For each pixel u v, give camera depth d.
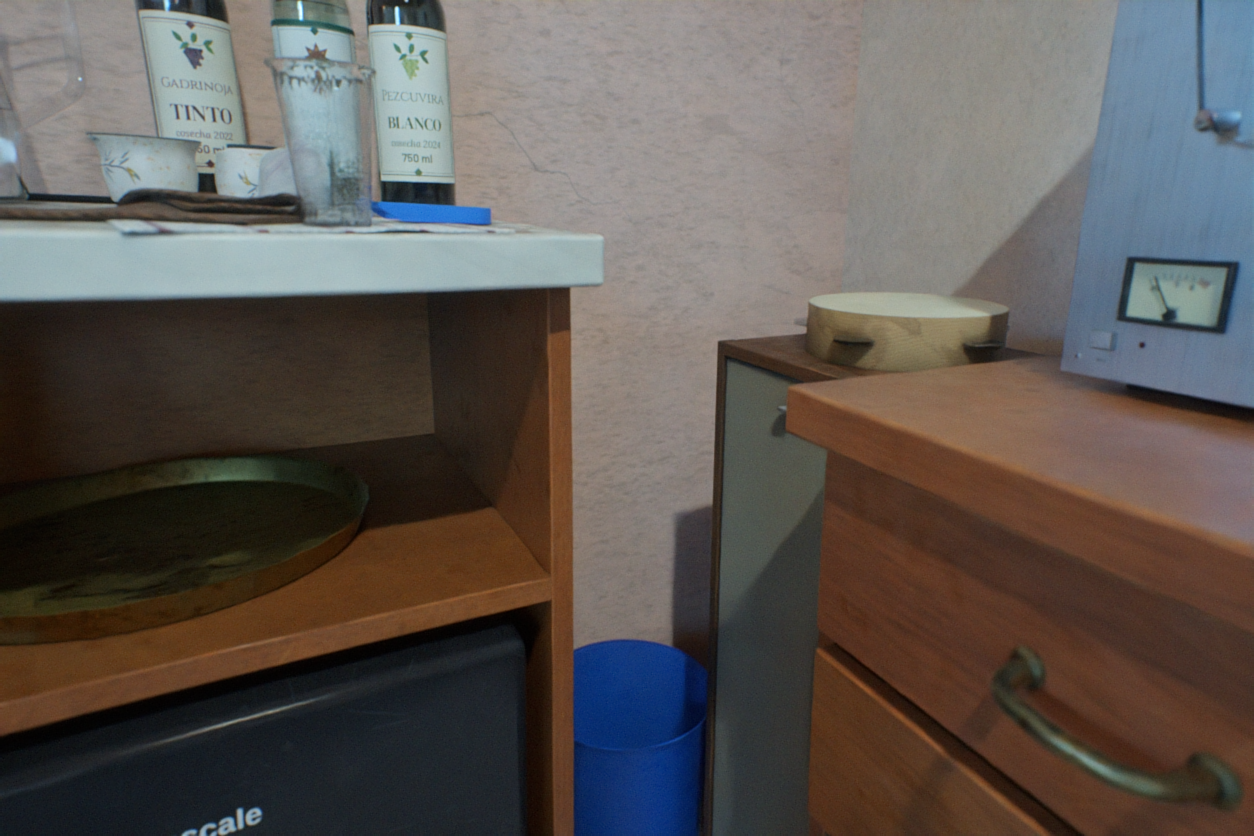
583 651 1.223
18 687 0.535
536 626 0.724
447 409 0.981
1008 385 0.616
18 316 0.854
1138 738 0.404
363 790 0.619
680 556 1.320
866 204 1.287
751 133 1.218
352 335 0.994
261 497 0.836
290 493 0.847
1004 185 1.061
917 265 1.202
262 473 0.880
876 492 0.548
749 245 1.257
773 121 1.231
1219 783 0.369
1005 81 1.050
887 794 0.569
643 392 1.225
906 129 1.201
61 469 0.895
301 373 0.977
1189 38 0.528
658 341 1.219
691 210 1.199
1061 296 1.003
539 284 0.582
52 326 0.867
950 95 1.127
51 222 0.520
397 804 0.634
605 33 1.087
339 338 0.988
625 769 1.015
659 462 1.264
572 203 1.113
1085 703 0.426
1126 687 0.406
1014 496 0.436
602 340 1.176
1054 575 0.433
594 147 1.111
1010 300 1.066
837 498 0.585
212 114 0.803
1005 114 1.053
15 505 0.774
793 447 0.809
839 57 1.261
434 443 1.021
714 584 0.969
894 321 0.750
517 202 1.078
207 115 0.801
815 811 0.648
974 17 1.085
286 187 0.696
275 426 0.977
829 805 0.631
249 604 0.629
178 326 0.913
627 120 1.125
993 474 0.446
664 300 1.209
